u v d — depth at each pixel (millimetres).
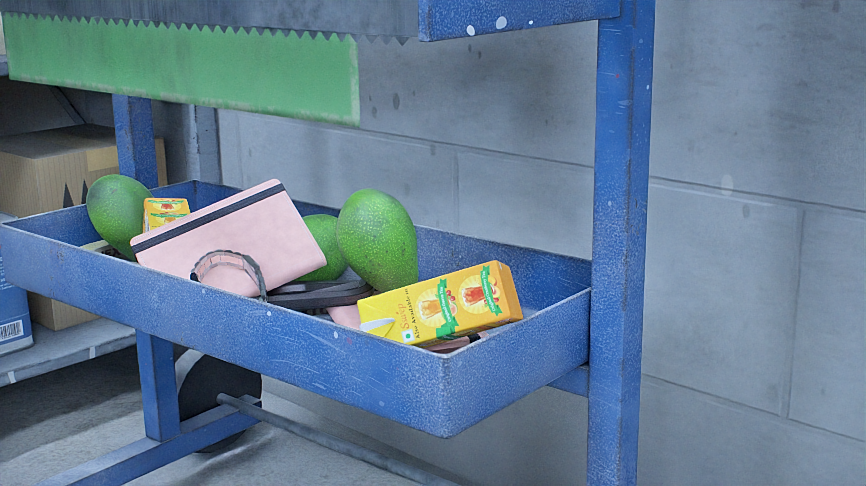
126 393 1576
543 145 1119
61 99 1792
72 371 1659
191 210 1218
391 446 1399
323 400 1480
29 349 1422
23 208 1467
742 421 1023
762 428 1009
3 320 1392
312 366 786
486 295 735
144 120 1161
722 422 1039
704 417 1052
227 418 1326
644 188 792
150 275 893
